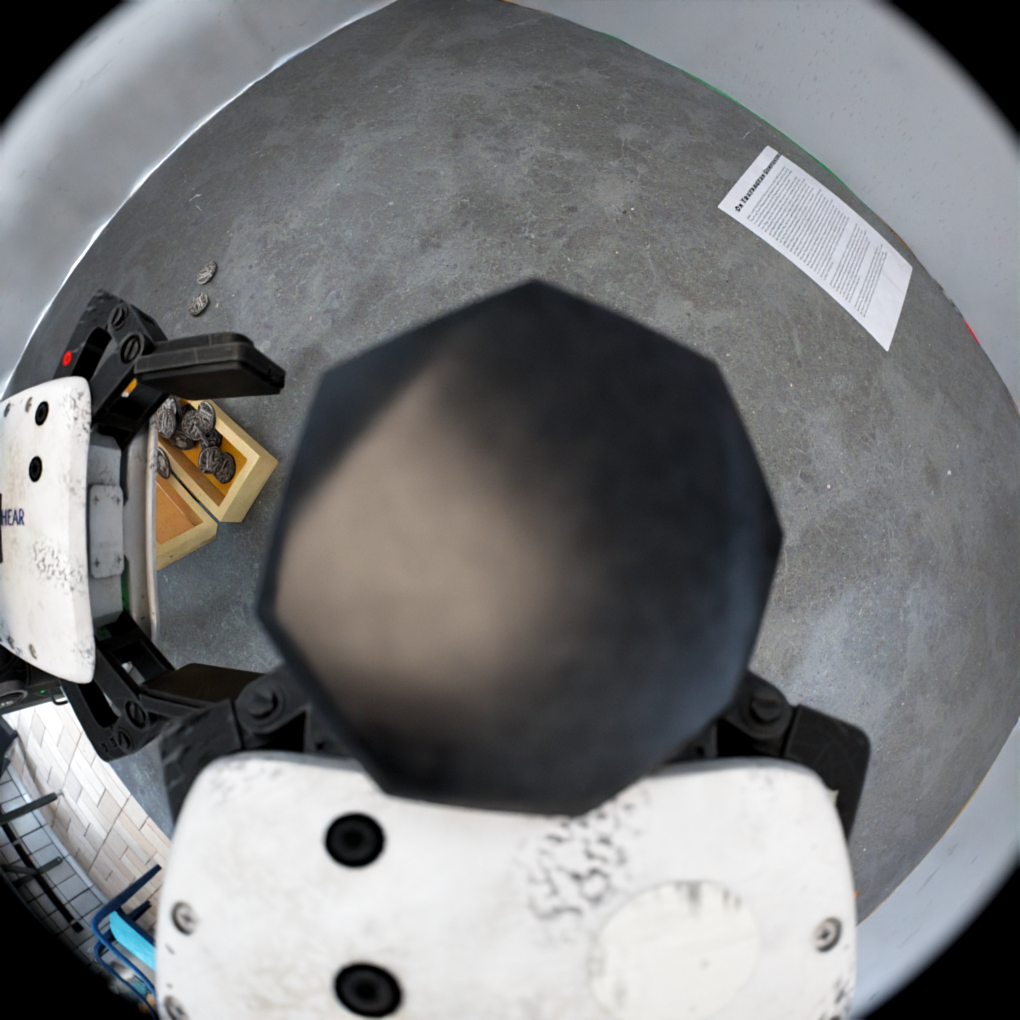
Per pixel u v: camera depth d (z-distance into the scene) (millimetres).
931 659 293
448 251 344
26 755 1272
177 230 369
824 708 299
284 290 351
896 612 301
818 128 298
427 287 342
